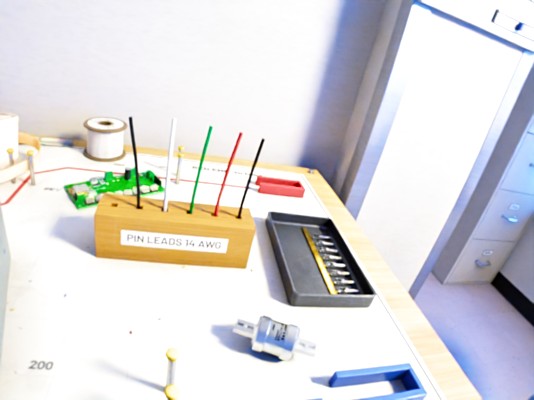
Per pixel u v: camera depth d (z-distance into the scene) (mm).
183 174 508
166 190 310
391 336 302
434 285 1882
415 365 275
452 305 1741
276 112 613
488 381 1293
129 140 586
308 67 582
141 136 587
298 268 364
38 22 460
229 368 240
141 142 592
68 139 530
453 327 1578
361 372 241
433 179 645
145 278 302
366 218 659
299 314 306
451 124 589
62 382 195
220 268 340
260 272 348
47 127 542
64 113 537
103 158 488
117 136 487
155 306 276
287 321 295
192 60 540
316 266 374
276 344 244
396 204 657
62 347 217
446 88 551
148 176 461
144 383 212
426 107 563
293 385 237
